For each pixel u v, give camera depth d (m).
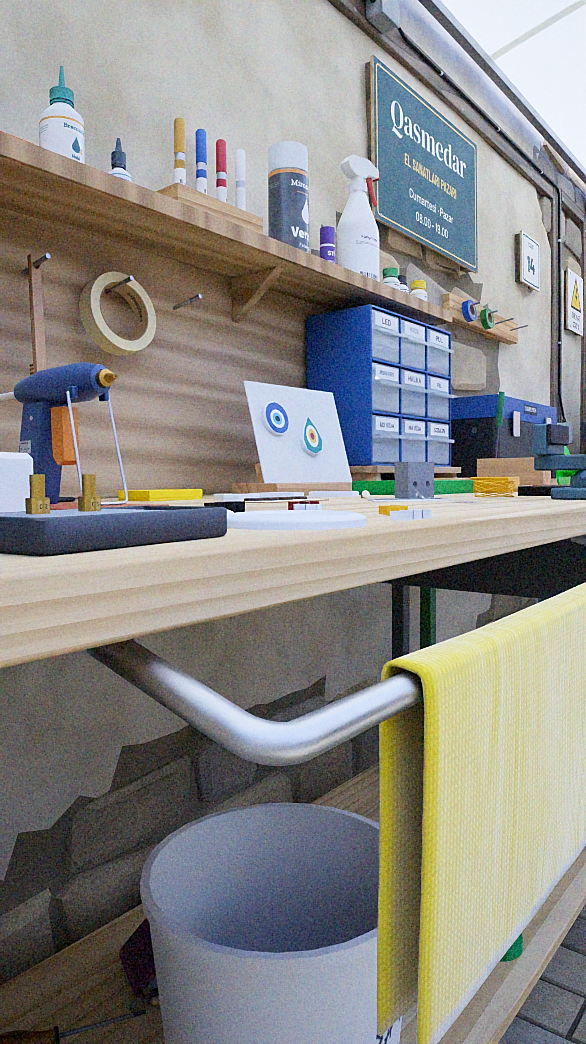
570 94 2.334
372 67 1.648
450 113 2.022
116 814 1.146
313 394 1.083
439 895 0.244
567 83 2.271
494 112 2.279
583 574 0.774
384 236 1.772
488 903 0.281
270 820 0.761
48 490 0.643
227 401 1.096
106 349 0.884
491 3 1.865
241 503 0.484
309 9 1.494
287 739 0.184
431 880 0.239
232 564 0.234
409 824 0.260
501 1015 0.763
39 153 0.693
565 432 0.738
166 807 1.232
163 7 1.167
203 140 0.948
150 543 0.246
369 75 1.665
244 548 0.239
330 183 1.563
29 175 0.710
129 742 1.160
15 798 1.004
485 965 0.281
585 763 0.382
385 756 0.245
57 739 1.056
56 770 1.055
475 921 0.271
